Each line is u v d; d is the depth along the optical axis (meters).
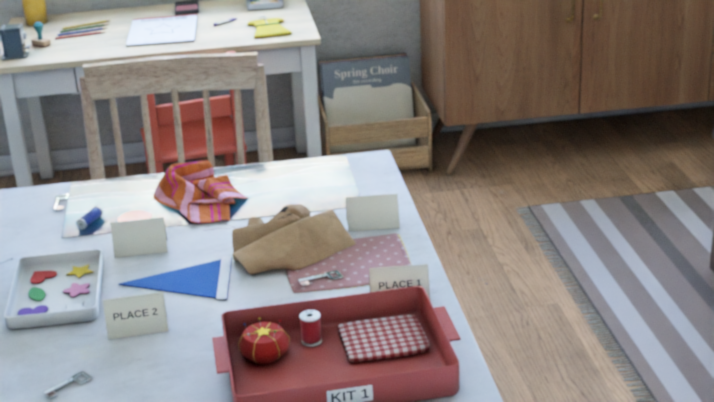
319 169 2.237
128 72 2.464
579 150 4.125
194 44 3.541
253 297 1.804
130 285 1.851
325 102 4.112
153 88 2.488
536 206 3.720
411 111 4.157
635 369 2.863
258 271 1.862
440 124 4.218
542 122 4.382
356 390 1.504
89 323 1.754
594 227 3.568
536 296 3.217
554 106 3.874
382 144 4.164
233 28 3.674
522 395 2.795
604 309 3.127
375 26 4.156
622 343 2.972
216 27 3.694
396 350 1.619
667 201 3.708
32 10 3.785
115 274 1.892
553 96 3.858
